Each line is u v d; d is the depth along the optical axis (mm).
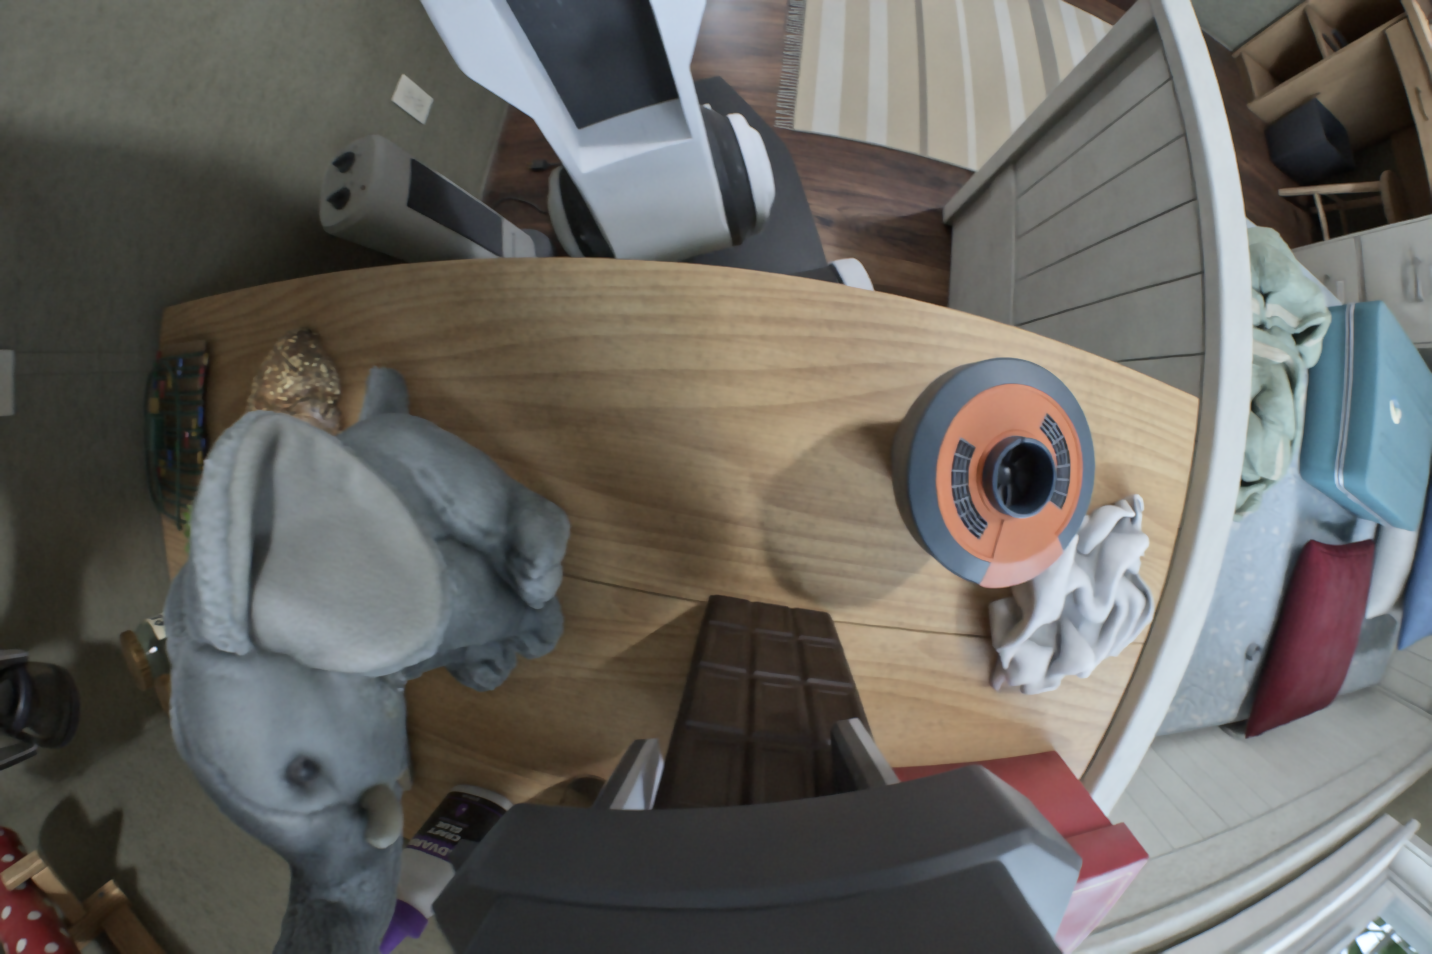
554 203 350
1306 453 370
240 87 272
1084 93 336
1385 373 205
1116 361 372
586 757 304
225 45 212
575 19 196
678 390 258
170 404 288
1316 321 225
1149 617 221
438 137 741
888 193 893
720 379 255
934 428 164
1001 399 159
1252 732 410
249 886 206
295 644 107
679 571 274
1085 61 302
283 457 122
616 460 267
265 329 281
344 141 511
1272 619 435
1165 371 295
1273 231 261
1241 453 218
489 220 739
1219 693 468
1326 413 324
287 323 277
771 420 256
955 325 237
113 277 213
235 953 135
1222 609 449
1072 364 231
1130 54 234
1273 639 434
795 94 865
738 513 265
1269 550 422
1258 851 210
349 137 518
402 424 214
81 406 207
